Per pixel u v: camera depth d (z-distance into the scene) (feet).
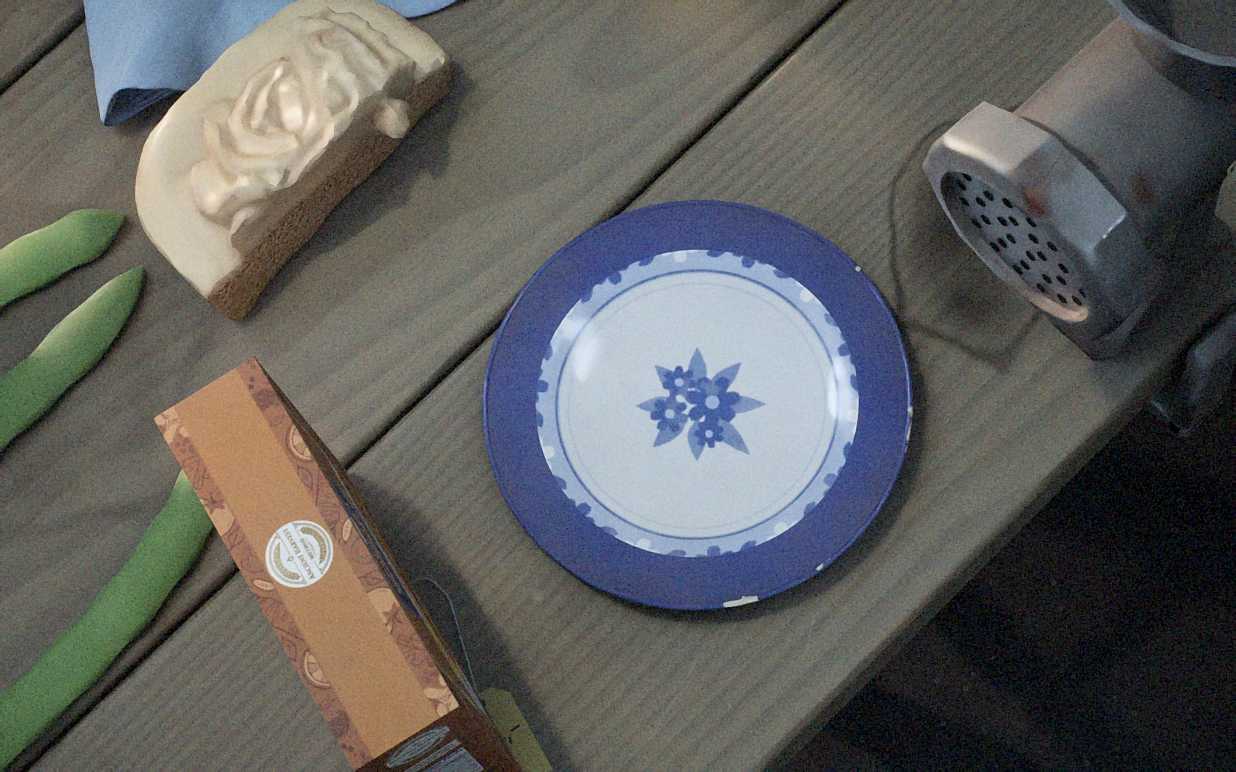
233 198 3.425
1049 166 2.837
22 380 3.522
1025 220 2.907
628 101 3.609
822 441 3.418
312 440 3.183
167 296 3.569
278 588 2.996
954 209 3.023
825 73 3.603
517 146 3.601
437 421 3.492
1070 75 2.935
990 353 3.470
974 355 3.471
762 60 3.614
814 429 3.427
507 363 3.463
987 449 3.432
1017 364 3.463
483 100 3.624
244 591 3.441
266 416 3.052
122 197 3.616
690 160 3.578
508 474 3.418
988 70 3.588
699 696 3.361
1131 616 5.905
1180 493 5.981
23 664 3.431
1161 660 5.872
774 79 3.605
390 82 3.458
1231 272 3.481
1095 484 6.000
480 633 3.404
